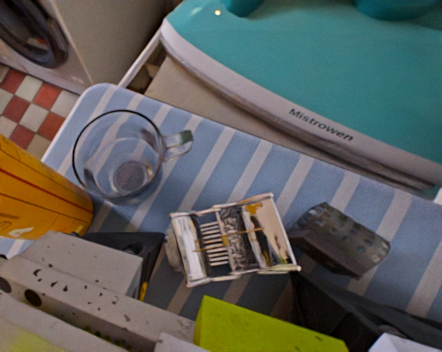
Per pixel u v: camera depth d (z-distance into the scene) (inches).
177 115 8.24
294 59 6.13
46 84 54.77
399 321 3.08
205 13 7.16
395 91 5.28
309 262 6.38
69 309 2.59
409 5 4.59
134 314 2.49
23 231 5.17
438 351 2.36
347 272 5.44
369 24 5.07
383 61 5.15
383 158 6.44
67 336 2.27
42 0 29.46
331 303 3.47
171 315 2.51
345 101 5.96
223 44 7.23
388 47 5.00
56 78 49.67
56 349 2.22
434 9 4.70
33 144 52.18
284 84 6.67
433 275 5.69
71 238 3.76
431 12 4.72
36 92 55.07
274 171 7.06
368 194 6.35
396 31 4.90
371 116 5.82
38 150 51.49
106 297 2.67
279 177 6.99
